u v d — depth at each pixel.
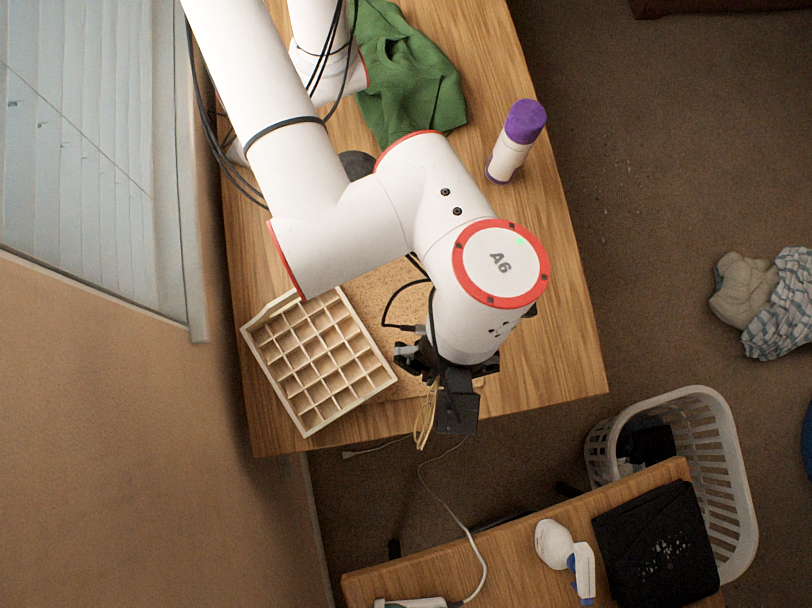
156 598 0.507
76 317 0.467
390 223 0.429
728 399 1.777
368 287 1.002
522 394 0.986
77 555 0.390
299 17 0.679
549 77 1.959
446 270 0.417
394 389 0.972
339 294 0.933
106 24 0.659
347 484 1.670
